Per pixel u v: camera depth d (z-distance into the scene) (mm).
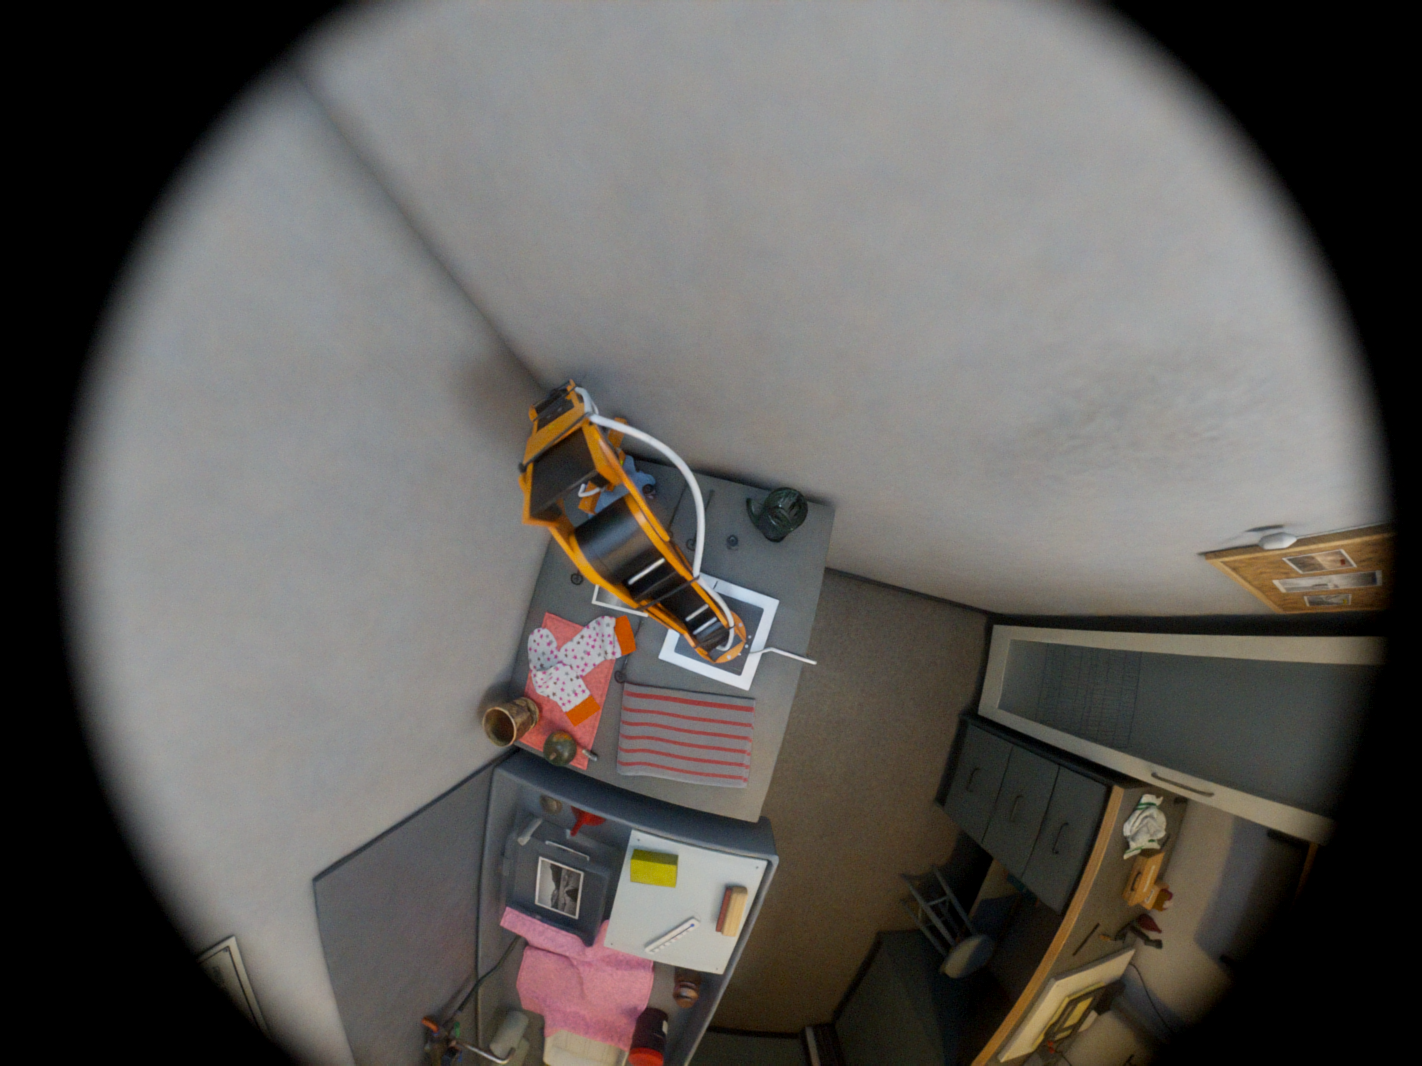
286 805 140
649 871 465
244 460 114
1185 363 112
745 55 71
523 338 342
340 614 220
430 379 268
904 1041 565
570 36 60
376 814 250
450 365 287
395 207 145
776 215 161
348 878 181
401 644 305
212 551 99
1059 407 220
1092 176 65
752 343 292
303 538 174
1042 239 109
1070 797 655
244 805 100
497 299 274
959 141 84
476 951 410
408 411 255
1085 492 311
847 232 159
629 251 209
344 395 182
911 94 72
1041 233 107
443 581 366
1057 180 77
